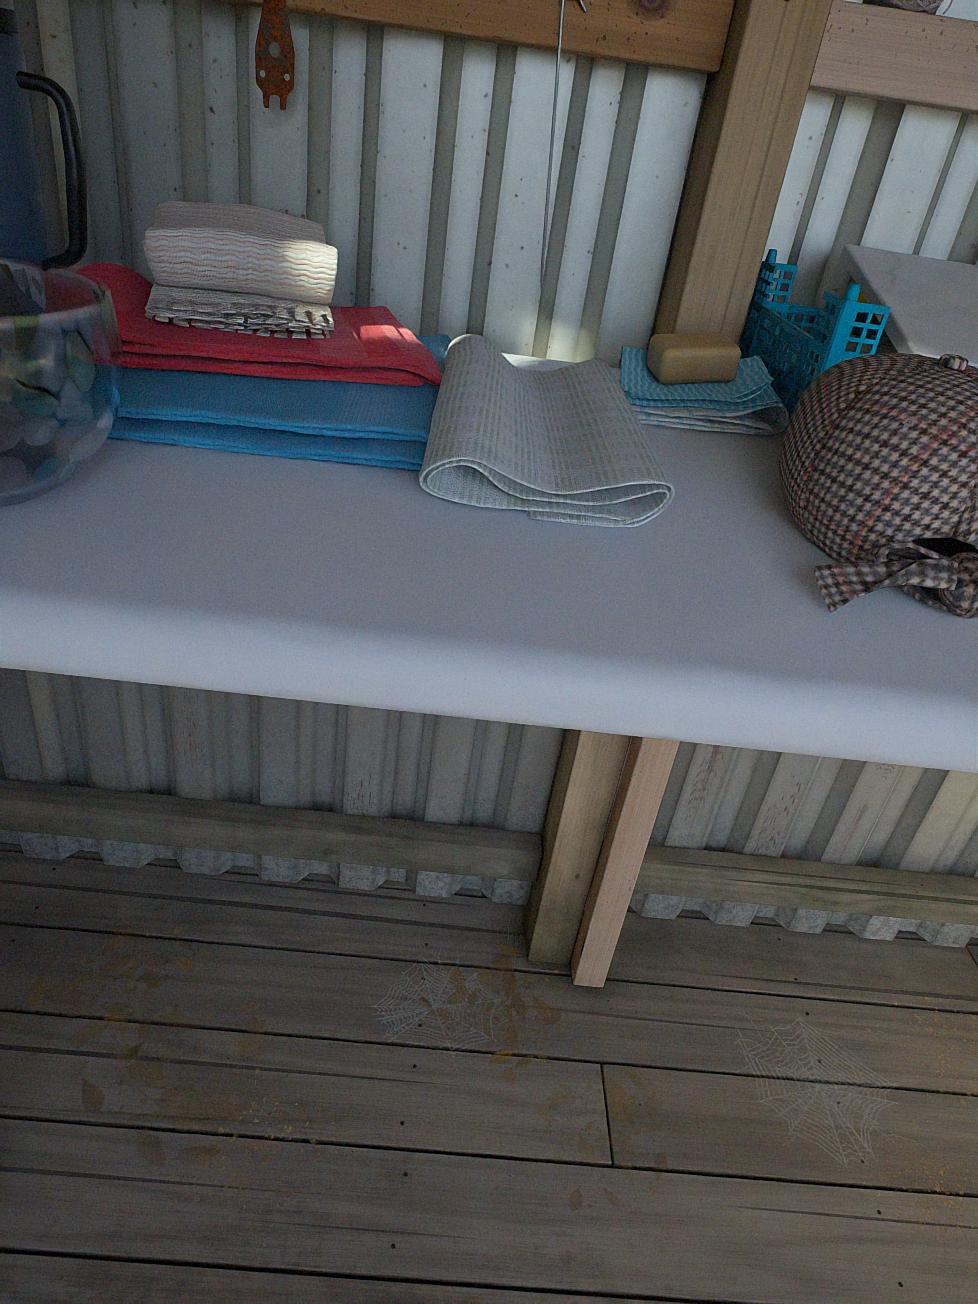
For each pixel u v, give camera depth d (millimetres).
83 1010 1170
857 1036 1287
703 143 799
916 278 789
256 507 477
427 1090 1133
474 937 1356
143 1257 935
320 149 853
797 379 726
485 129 851
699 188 795
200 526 447
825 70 764
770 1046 1254
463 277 923
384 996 1246
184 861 1358
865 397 484
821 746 391
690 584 461
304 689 379
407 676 375
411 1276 950
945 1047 1290
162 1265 929
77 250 744
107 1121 1051
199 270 602
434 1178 1040
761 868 1305
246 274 609
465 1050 1195
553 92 813
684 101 815
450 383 590
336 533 460
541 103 818
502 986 1286
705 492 591
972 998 1374
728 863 1305
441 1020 1224
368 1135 1074
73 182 715
